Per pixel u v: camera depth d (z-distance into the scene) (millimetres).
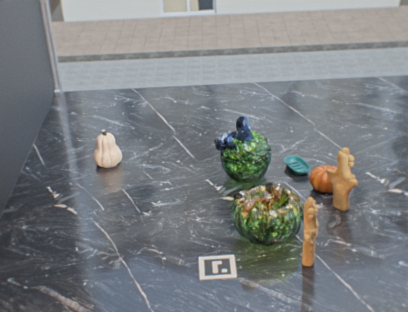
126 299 1363
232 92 2228
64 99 2245
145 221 1600
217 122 2040
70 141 1978
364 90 2190
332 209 1606
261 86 2259
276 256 1460
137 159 1864
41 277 1437
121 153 1899
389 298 1327
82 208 1663
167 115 2099
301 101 2141
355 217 1573
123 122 2071
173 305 1340
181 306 1336
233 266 1437
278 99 2162
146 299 1360
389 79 2258
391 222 1548
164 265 1452
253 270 1423
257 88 2246
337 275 1395
